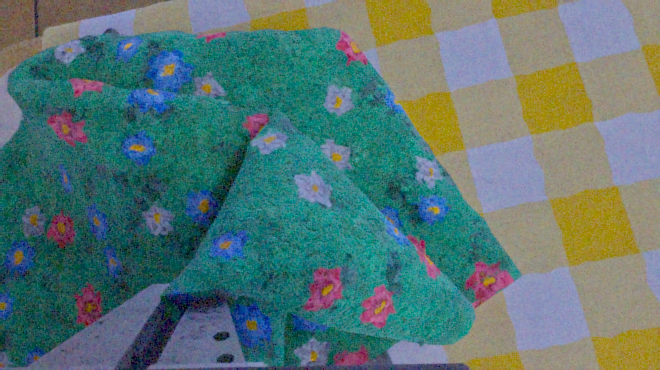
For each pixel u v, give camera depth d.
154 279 0.174
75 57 0.188
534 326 0.186
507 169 0.200
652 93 0.201
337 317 0.145
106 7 1.122
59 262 0.197
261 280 0.130
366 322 0.150
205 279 0.126
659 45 0.205
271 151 0.157
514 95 0.206
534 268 0.191
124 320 0.121
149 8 0.234
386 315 0.151
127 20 0.231
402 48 0.216
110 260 0.184
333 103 0.188
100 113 0.166
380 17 0.220
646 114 0.199
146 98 0.164
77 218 0.193
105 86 0.169
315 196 0.150
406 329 0.156
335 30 0.192
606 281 0.187
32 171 0.208
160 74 0.182
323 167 0.161
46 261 0.199
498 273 0.184
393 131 0.190
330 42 0.187
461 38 0.214
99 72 0.187
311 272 0.136
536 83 0.206
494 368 0.184
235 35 0.186
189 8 0.229
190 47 0.183
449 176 0.197
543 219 0.194
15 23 1.137
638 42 0.206
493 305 0.189
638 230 0.190
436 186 0.190
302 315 0.143
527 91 0.206
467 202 0.199
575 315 0.186
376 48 0.217
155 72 0.182
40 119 0.173
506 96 0.207
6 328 0.201
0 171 0.208
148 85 0.182
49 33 0.237
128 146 0.166
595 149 0.198
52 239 0.200
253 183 0.148
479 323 0.188
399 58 0.215
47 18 1.131
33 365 0.105
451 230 0.187
